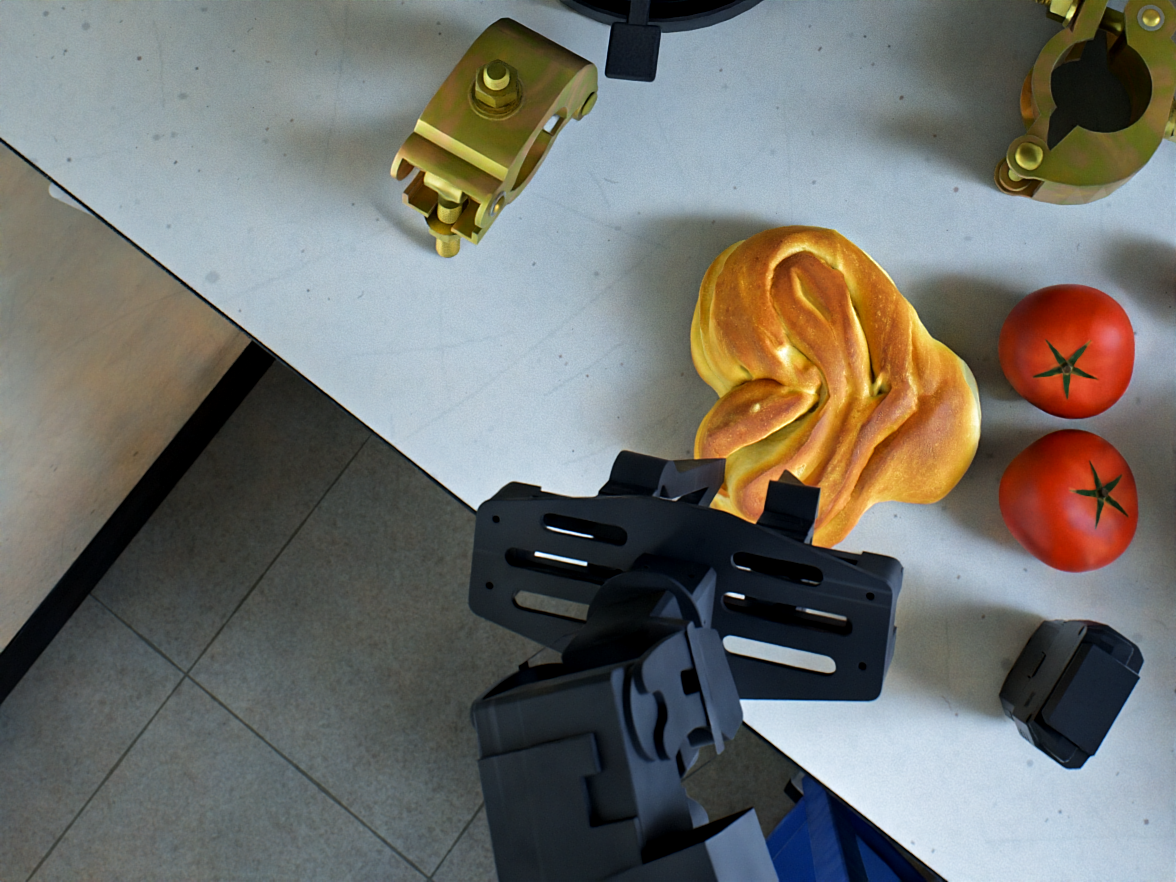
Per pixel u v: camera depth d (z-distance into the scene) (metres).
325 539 1.701
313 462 1.723
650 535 0.593
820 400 0.813
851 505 0.805
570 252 0.873
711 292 0.837
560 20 0.910
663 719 0.490
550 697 0.480
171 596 1.686
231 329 1.594
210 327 1.543
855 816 1.438
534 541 0.604
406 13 0.911
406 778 1.635
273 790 1.633
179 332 1.484
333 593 1.686
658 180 0.883
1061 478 0.782
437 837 1.620
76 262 1.228
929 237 0.873
